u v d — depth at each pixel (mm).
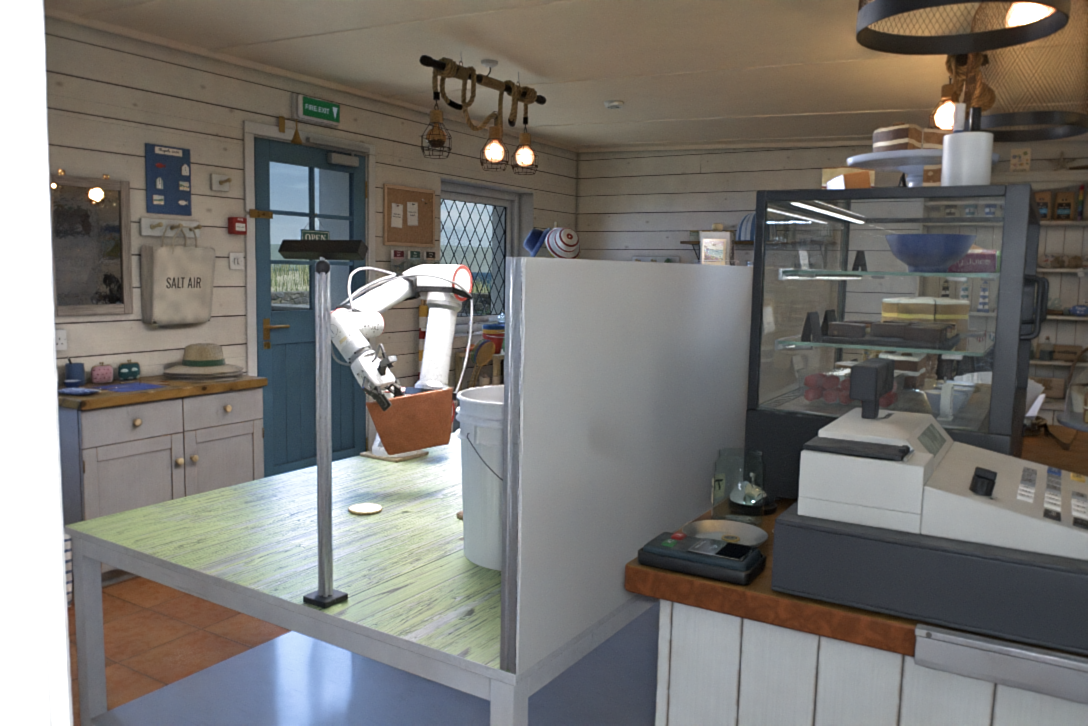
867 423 1246
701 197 6820
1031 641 958
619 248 7234
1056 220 5456
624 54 3895
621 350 1535
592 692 2238
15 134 301
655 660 2430
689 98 4868
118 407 3450
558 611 1413
